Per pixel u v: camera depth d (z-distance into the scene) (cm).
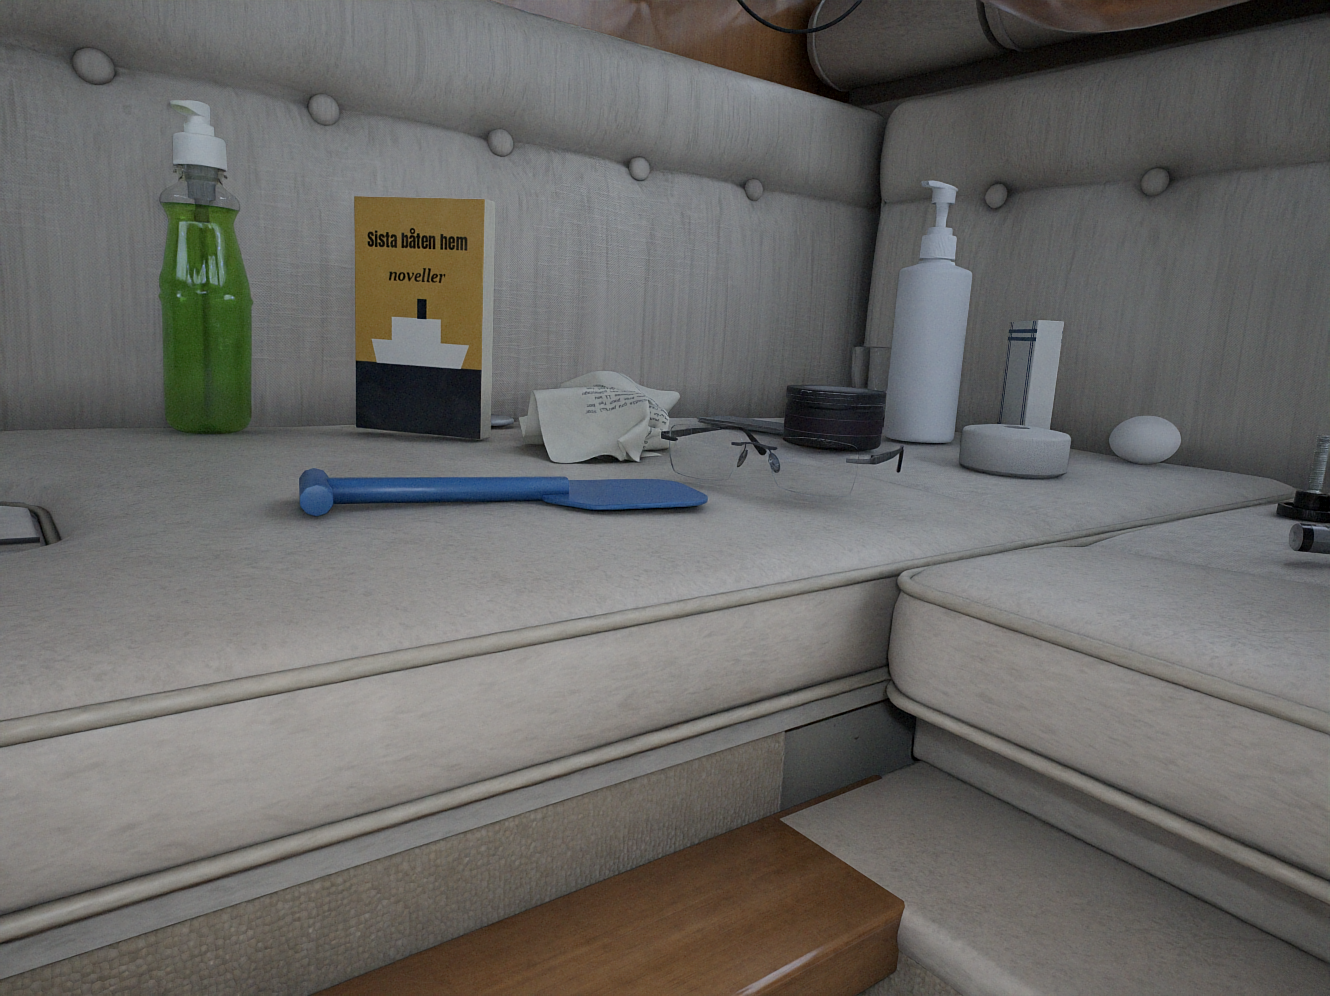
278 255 76.4
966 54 107.4
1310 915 35.1
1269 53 80.7
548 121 90.0
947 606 39.6
